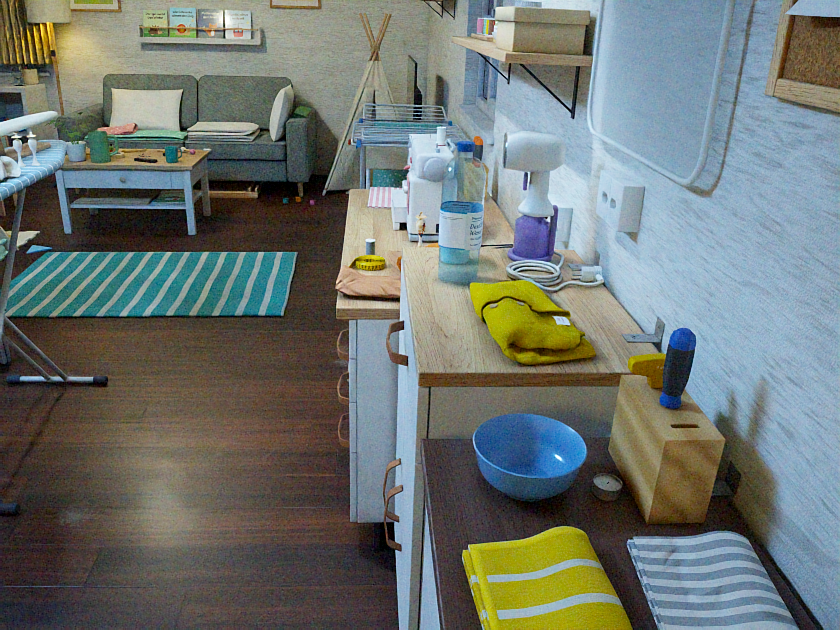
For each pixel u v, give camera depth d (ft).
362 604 5.837
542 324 3.585
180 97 18.525
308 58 19.509
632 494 2.997
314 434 8.162
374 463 6.046
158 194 15.689
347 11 19.085
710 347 3.274
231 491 7.136
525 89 7.236
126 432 8.028
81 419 8.232
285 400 8.839
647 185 4.038
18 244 13.923
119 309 11.146
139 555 6.235
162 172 14.438
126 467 7.421
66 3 17.519
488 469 2.855
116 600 5.741
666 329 3.770
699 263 3.391
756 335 2.877
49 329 10.446
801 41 2.499
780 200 2.706
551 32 4.977
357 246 6.857
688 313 3.507
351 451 5.987
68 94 19.422
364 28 17.859
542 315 3.994
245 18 18.901
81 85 19.353
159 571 6.070
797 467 2.579
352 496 6.178
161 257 13.502
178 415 8.411
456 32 13.079
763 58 2.816
